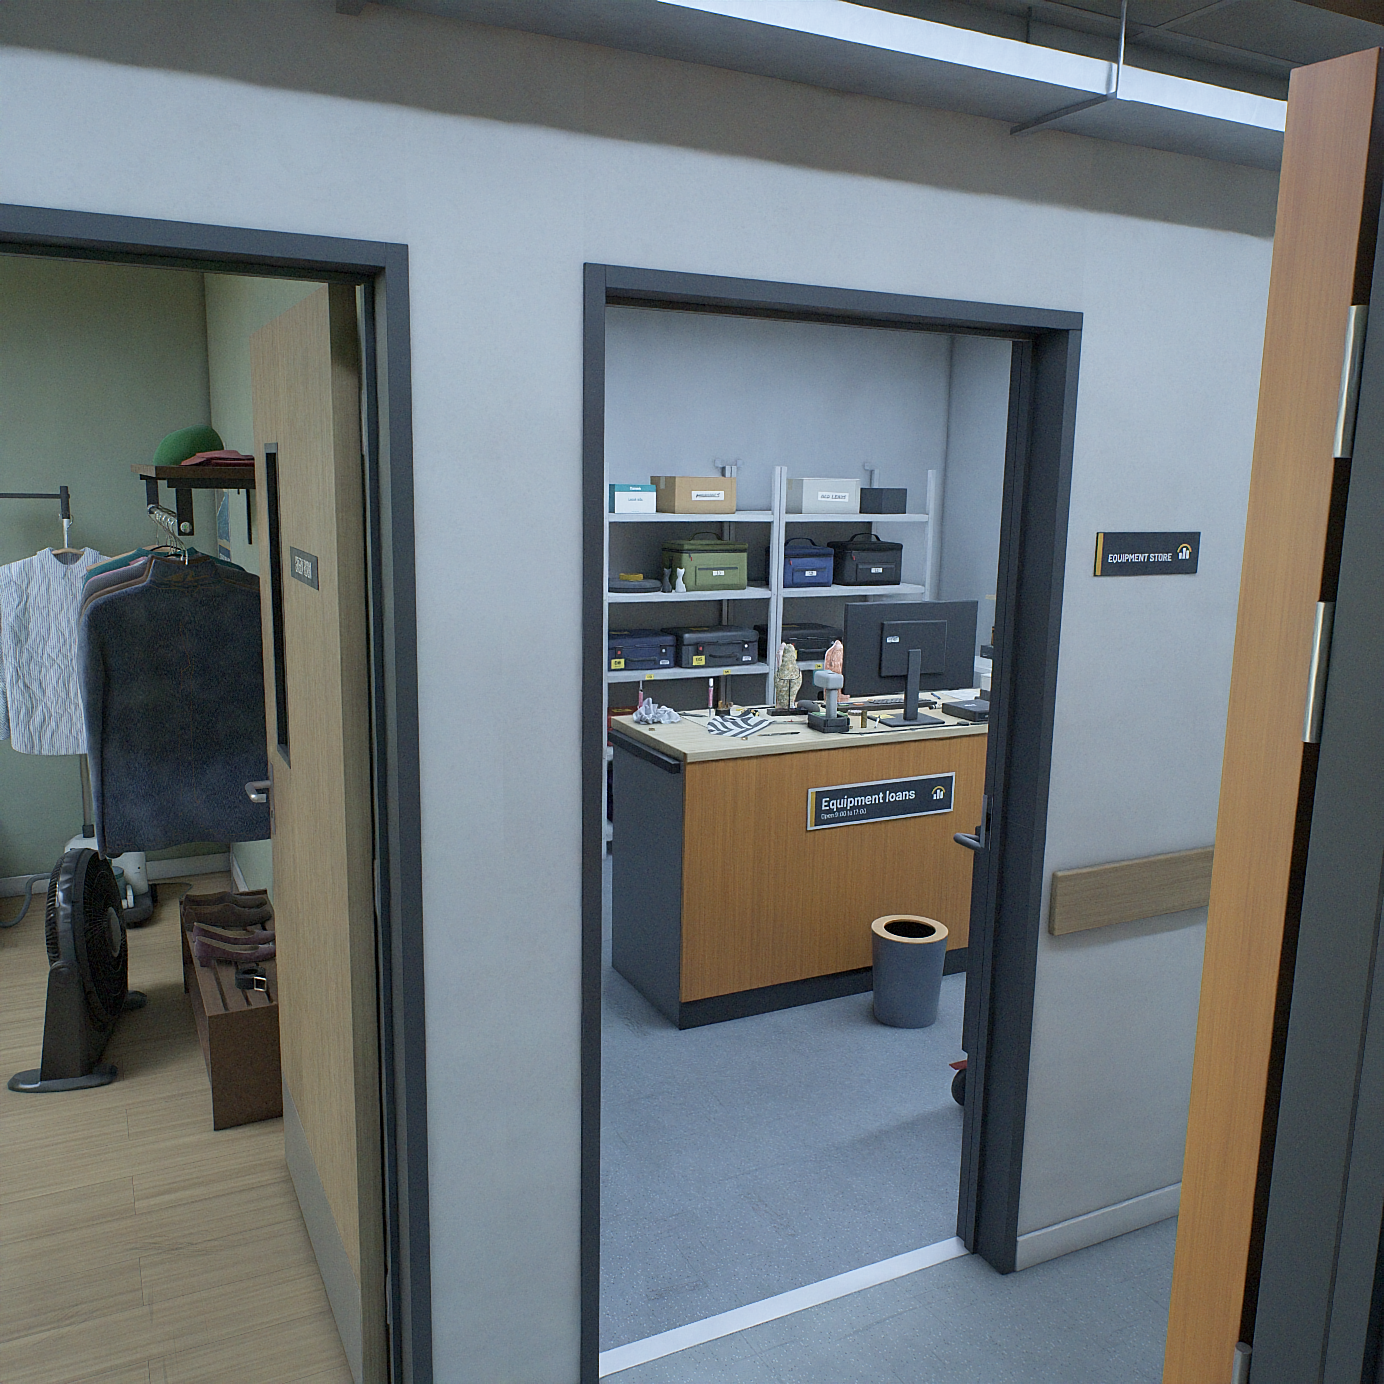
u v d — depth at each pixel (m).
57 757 5.028
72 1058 3.491
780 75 1.964
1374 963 0.831
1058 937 2.674
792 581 5.984
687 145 1.990
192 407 5.037
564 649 2.040
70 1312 2.583
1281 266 0.871
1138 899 2.736
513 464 1.948
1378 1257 0.844
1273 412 0.885
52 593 4.487
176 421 5.019
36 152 1.592
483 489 1.933
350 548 2.021
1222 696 2.782
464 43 1.808
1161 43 2.355
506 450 1.939
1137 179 2.422
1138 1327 2.602
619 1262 2.781
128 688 2.937
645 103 1.947
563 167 1.905
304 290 2.966
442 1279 2.133
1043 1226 2.808
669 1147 3.258
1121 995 2.796
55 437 4.834
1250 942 0.935
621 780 4.246
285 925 2.864
